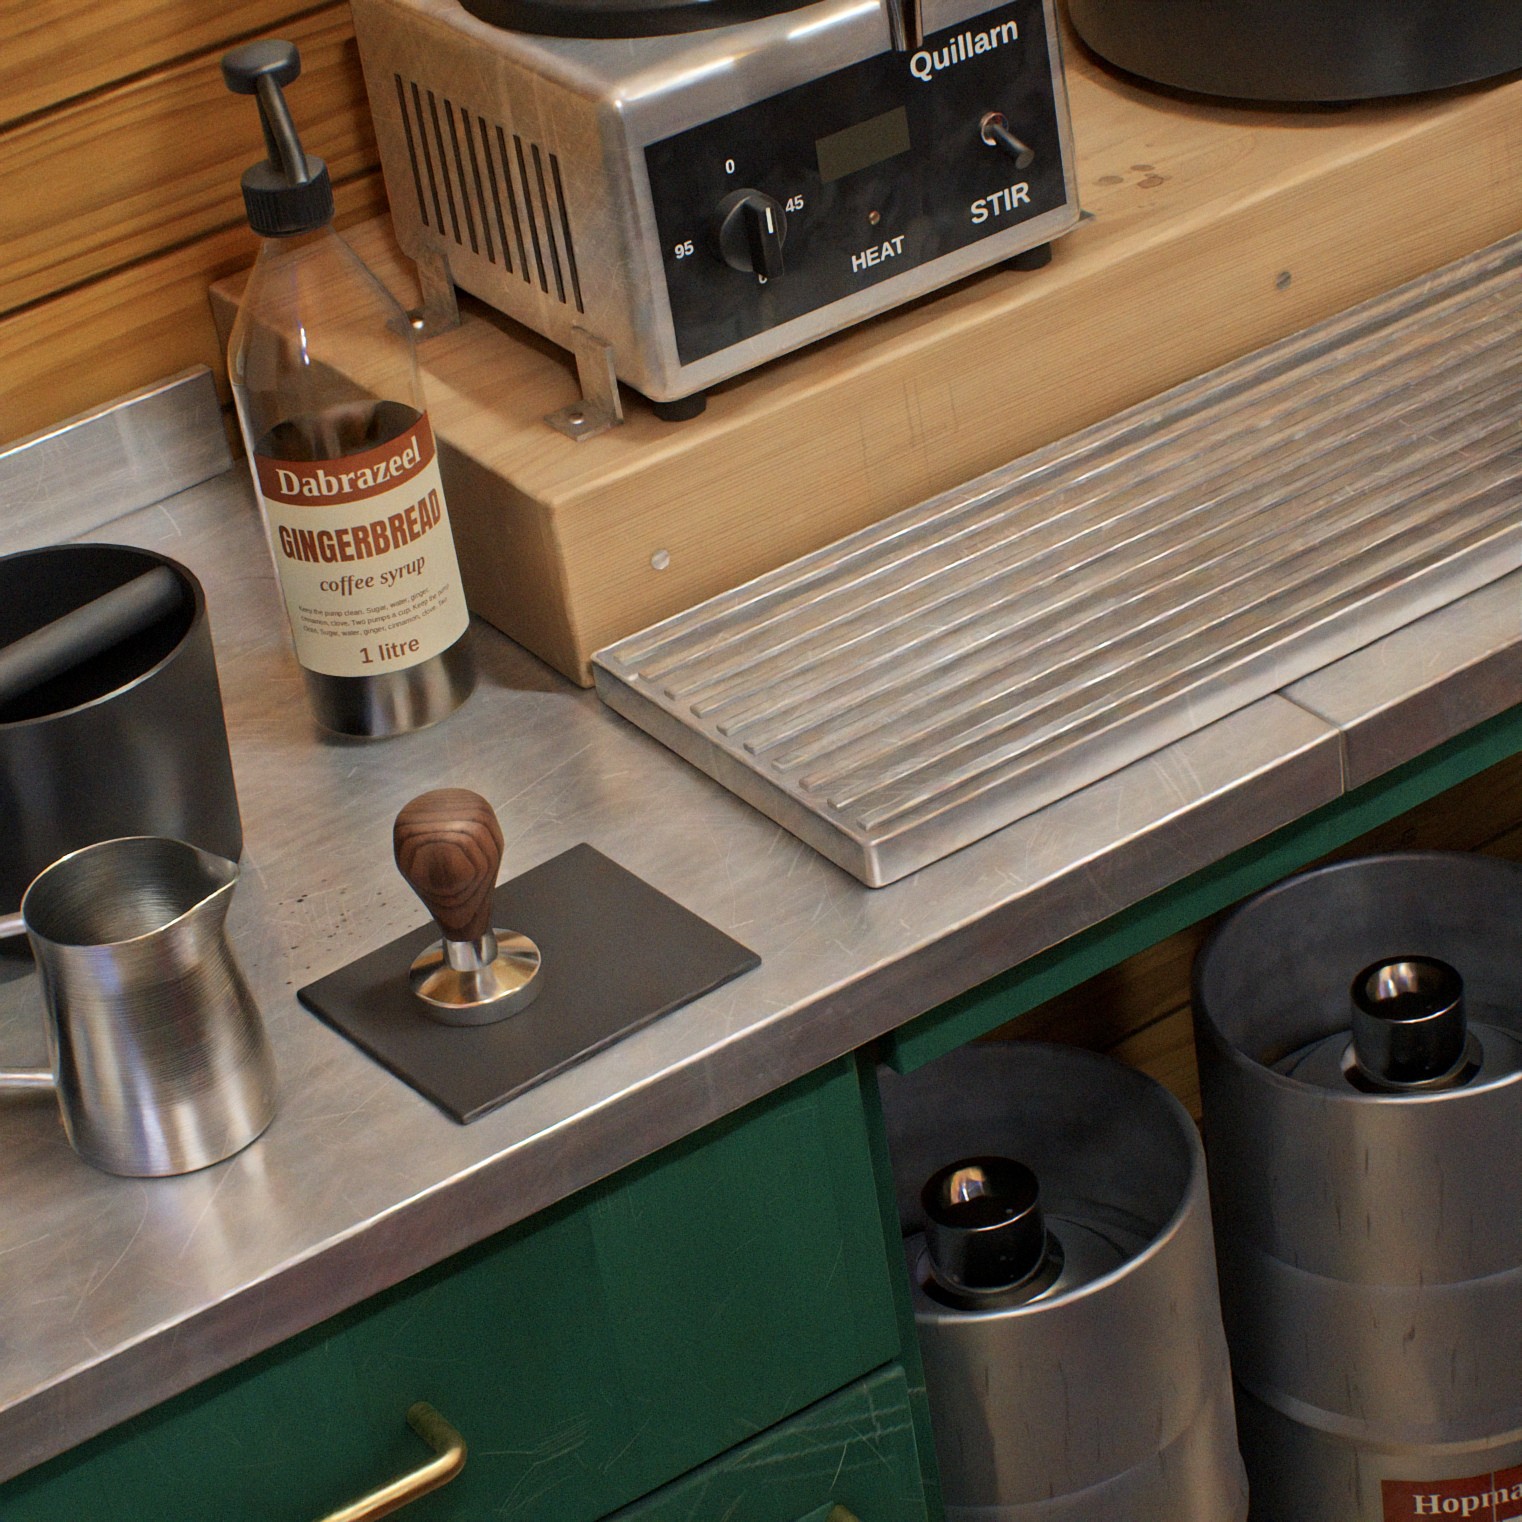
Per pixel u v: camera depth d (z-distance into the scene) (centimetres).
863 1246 188.0
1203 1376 222.0
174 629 192.4
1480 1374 231.1
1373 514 199.0
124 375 220.7
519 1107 173.9
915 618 197.4
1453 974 232.3
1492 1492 235.6
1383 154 215.8
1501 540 196.6
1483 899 240.3
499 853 176.2
